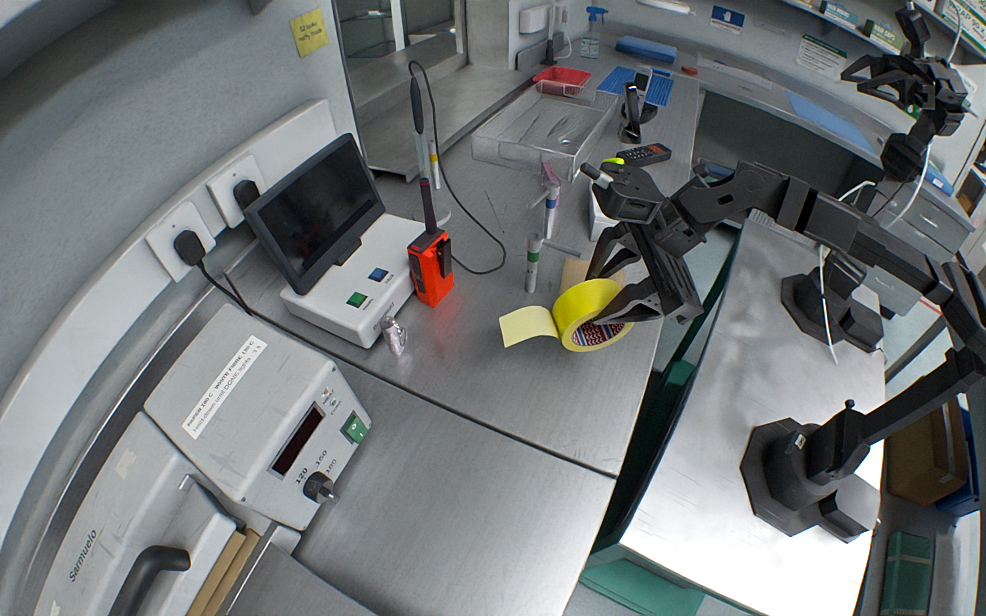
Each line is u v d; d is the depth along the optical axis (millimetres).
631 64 1495
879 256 234
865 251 241
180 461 312
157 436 317
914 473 803
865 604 708
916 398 293
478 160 897
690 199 307
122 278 373
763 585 431
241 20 399
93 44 217
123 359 435
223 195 472
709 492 532
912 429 900
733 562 462
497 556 410
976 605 262
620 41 1646
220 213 496
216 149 481
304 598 311
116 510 261
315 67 581
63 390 310
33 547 251
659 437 1278
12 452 226
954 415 802
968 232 1025
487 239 724
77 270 327
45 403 282
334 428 413
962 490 694
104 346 368
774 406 612
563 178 851
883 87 1231
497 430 513
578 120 1053
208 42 373
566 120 1027
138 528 261
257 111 519
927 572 640
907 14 194
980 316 178
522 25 1185
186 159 439
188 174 453
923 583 623
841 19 1038
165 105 365
